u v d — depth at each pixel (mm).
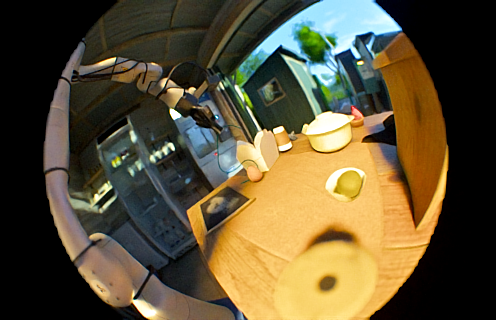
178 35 784
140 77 204
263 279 90
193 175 1555
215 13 663
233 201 317
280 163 406
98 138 586
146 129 1468
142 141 1279
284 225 165
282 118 2534
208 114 306
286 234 146
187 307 56
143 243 793
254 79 2418
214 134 1488
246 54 1833
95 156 798
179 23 585
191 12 489
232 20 627
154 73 220
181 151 1788
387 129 144
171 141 1727
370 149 170
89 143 719
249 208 259
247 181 411
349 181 123
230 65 2455
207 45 1053
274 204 229
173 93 261
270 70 2014
